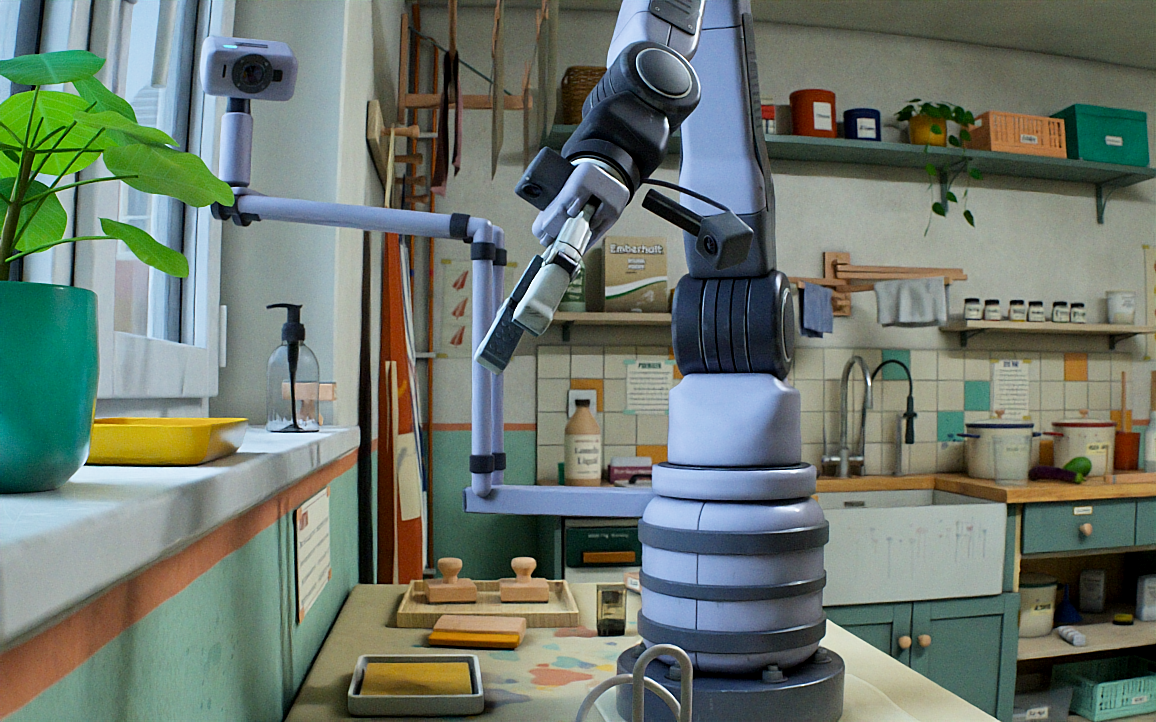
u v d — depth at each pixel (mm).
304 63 1377
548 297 511
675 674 840
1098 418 3145
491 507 957
